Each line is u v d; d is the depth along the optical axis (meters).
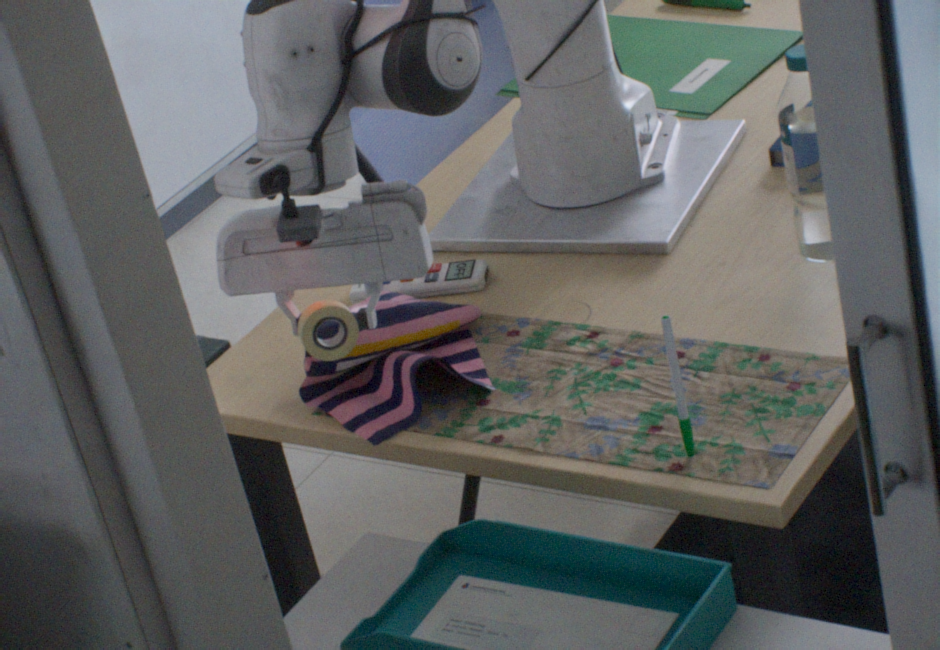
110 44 4.178
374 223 2.028
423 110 1.990
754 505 1.915
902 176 1.232
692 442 1.983
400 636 1.860
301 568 2.386
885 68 1.202
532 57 2.377
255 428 2.223
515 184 2.521
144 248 1.684
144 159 4.291
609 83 2.408
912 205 1.245
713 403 2.062
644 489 1.976
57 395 1.688
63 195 1.606
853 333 1.303
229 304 4.091
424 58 1.960
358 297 2.373
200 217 4.450
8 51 1.553
